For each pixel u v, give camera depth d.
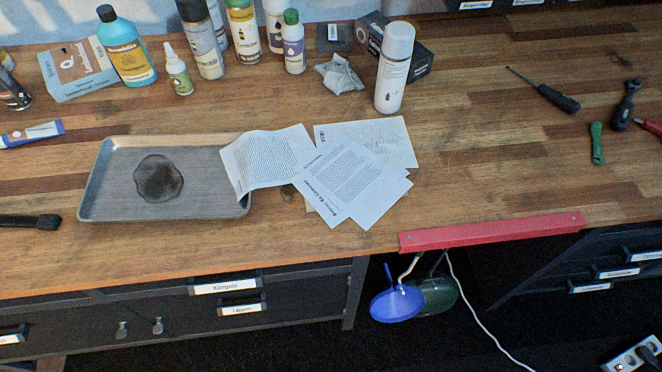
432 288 1.242
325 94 0.931
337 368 1.376
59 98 0.906
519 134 0.866
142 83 0.935
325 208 0.760
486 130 0.872
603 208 0.765
